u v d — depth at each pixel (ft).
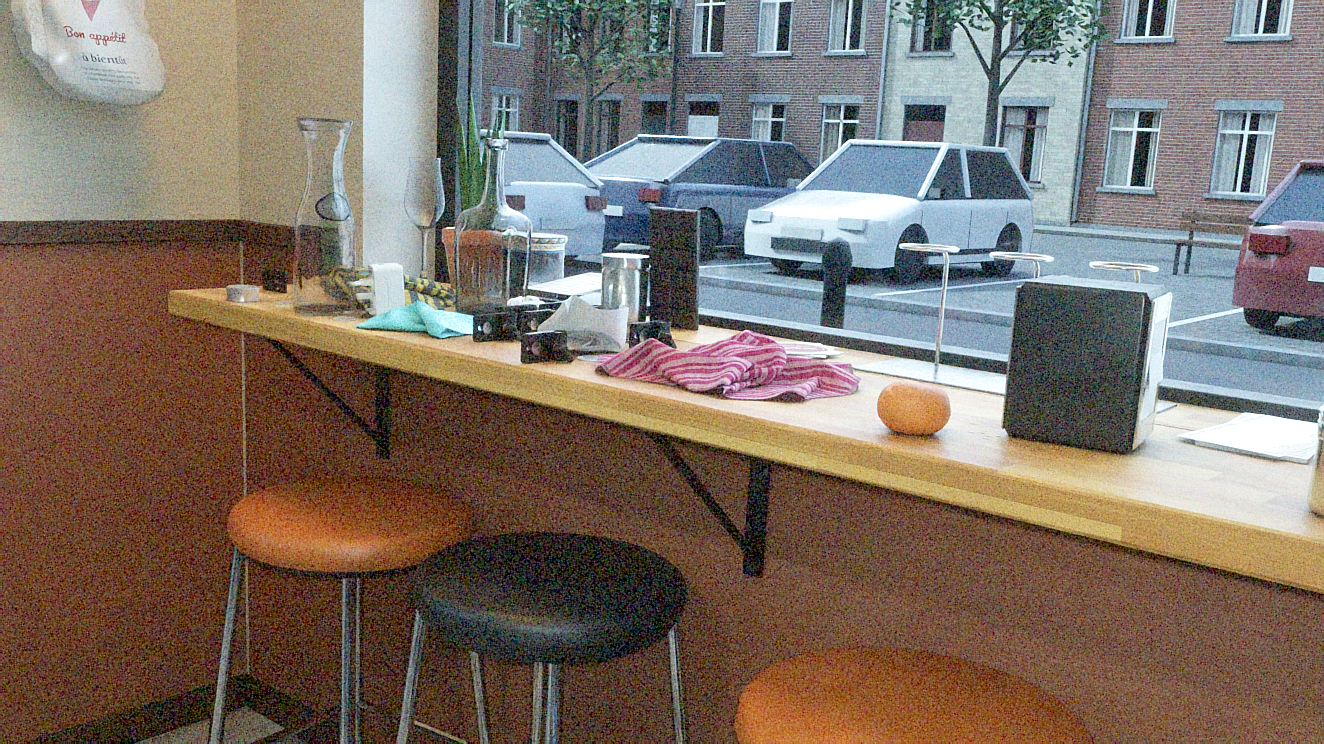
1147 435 3.838
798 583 5.292
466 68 7.174
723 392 4.247
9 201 6.805
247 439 8.123
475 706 6.328
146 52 6.875
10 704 7.281
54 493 7.268
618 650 4.797
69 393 7.236
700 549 5.636
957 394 4.562
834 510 5.125
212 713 6.064
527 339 4.729
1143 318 3.598
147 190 7.389
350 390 7.293
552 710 4.711
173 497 7.855
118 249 7.312
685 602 5.111
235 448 8.135
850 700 4.050
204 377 7.878
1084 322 3.686
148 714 7.963
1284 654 4.018
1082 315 3.686
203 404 7.904
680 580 5.188
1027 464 3.515
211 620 8.217
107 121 7.139
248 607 8.373
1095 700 4.467
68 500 7.340
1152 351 3.702
